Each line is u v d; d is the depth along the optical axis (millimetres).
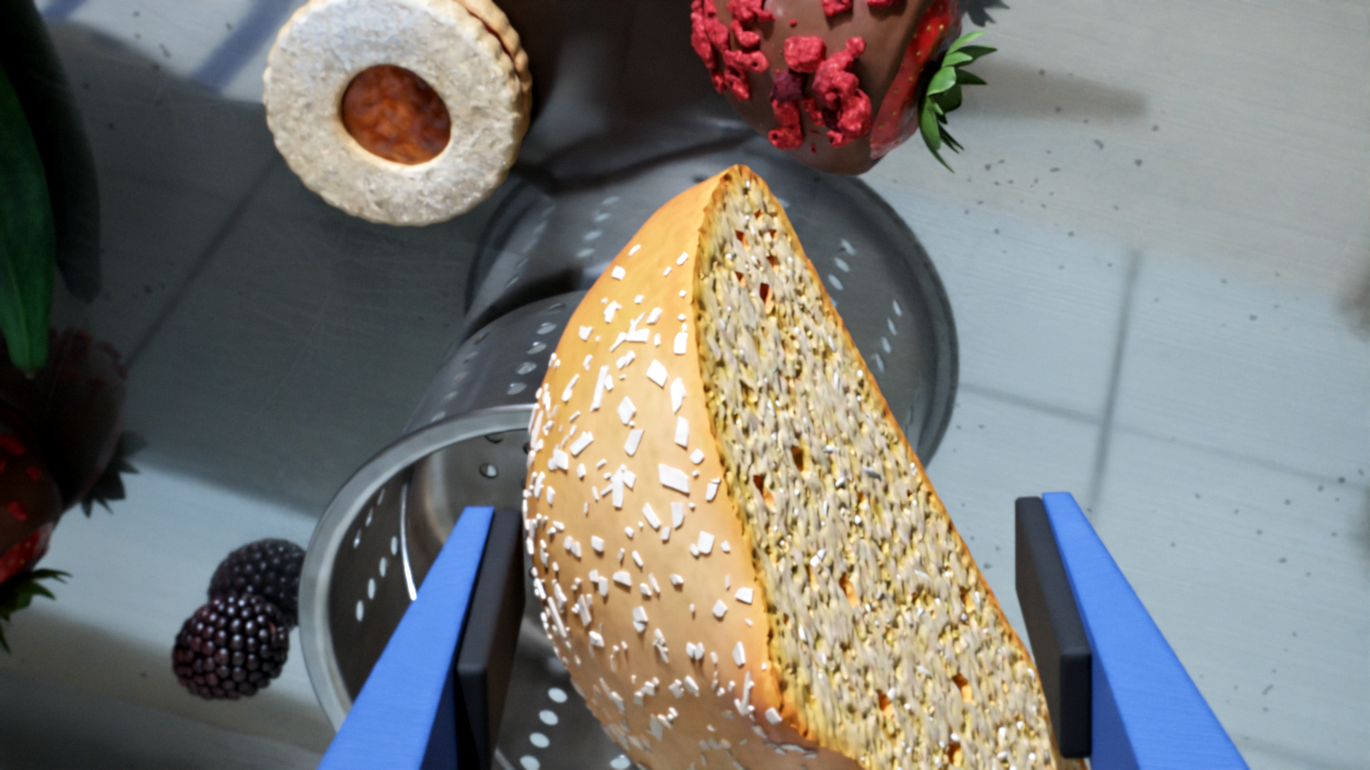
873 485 213
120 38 588
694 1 541
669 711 199
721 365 199
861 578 205
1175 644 616
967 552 223
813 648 195
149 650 660
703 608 193
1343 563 601
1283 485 594
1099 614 191
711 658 193
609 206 589
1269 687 617
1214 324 580
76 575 653
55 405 633
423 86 565
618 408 199
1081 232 575
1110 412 593
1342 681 614
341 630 582
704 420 194
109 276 615
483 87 560
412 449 551
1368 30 546
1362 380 580
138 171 602
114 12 586
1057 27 556
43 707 673
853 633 201
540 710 627
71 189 607
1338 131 556
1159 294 578
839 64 515
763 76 528
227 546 643
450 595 197
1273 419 587
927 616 212
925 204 577
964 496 607
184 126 595
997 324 587
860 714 196
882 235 582
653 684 198
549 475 205
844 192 579
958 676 214
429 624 191
